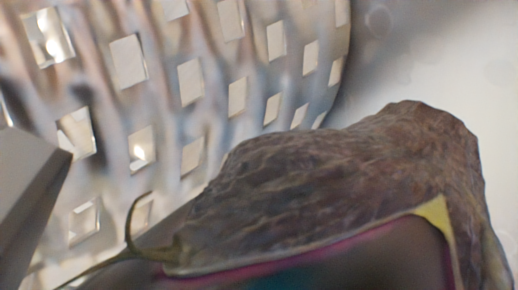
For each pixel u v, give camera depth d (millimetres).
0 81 104
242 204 77
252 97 155
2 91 105
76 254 126
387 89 190
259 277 73
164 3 223
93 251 131
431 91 183
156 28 128
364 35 188
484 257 84
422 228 81
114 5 121
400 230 79
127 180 129
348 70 195
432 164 90
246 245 73
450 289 78
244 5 147
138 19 125
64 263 125
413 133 95
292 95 170
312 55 198
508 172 179
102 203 126
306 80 173
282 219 75
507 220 184
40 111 110
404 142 93
